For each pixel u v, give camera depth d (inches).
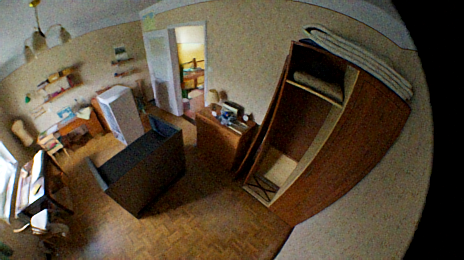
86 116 100.84
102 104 94.18
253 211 66.03
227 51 62.41
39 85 68.77
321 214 35.25
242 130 67.61
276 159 67.49
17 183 50.16
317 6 20.08
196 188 80.40
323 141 29.73
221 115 73.59
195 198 75.77
